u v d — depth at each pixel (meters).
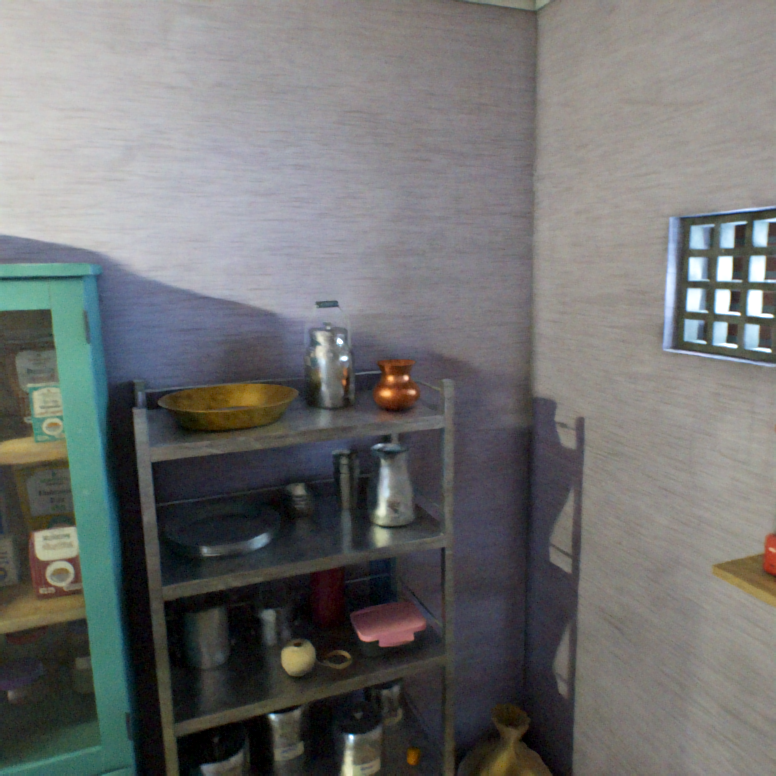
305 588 1.872
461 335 1.922
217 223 1.623
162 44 1.515
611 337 1.662
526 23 1.837
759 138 1.228
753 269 1.318
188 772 1.523
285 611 1.668
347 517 1.686
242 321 1.684
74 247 1.518
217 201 1.615
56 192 1.486
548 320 1.914
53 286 1.139
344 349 1.601
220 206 1.619
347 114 1.697
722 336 1.424
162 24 1.508
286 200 1.675
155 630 1.344
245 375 1.709
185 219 1.595
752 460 1.302
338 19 1.649
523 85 1.864
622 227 1.592
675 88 1.404
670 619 1.553
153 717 1.771
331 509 1.744
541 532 2.043
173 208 1.581
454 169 1.830
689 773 1.535
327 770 1.724
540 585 2.074
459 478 2.000
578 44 1.687
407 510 1.617
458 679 2.124
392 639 1.611
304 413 1.553
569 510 1.895
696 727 1.503
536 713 2.163
